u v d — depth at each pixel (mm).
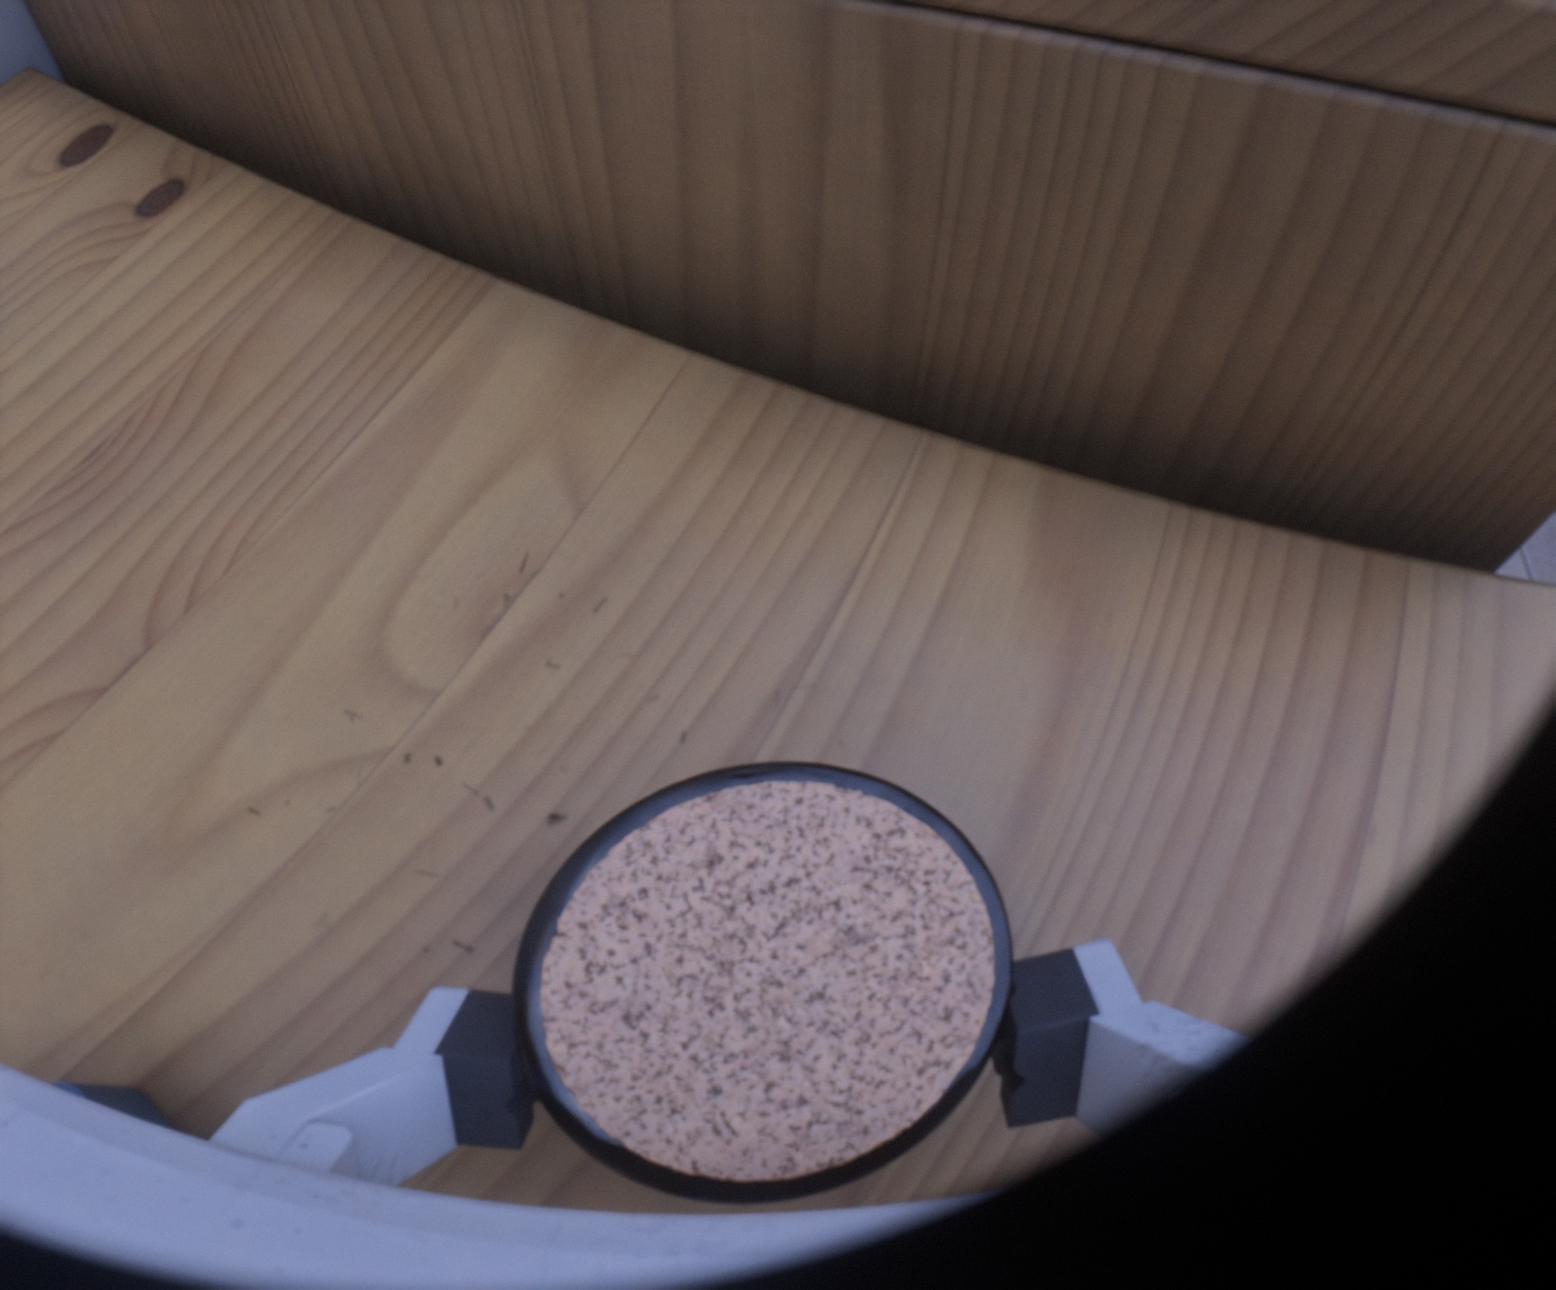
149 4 385
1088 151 161
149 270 334
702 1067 58
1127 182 158
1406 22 107
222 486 246
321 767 171
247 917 140
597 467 228
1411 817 80
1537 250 99
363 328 289
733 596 188
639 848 84
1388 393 131
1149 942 90
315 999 123
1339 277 132
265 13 327
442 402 258
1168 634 142
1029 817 122
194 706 188
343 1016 119
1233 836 99
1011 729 140
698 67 217
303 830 158
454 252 335
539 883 140
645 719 168
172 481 251
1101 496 177
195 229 349
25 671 200
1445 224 112
